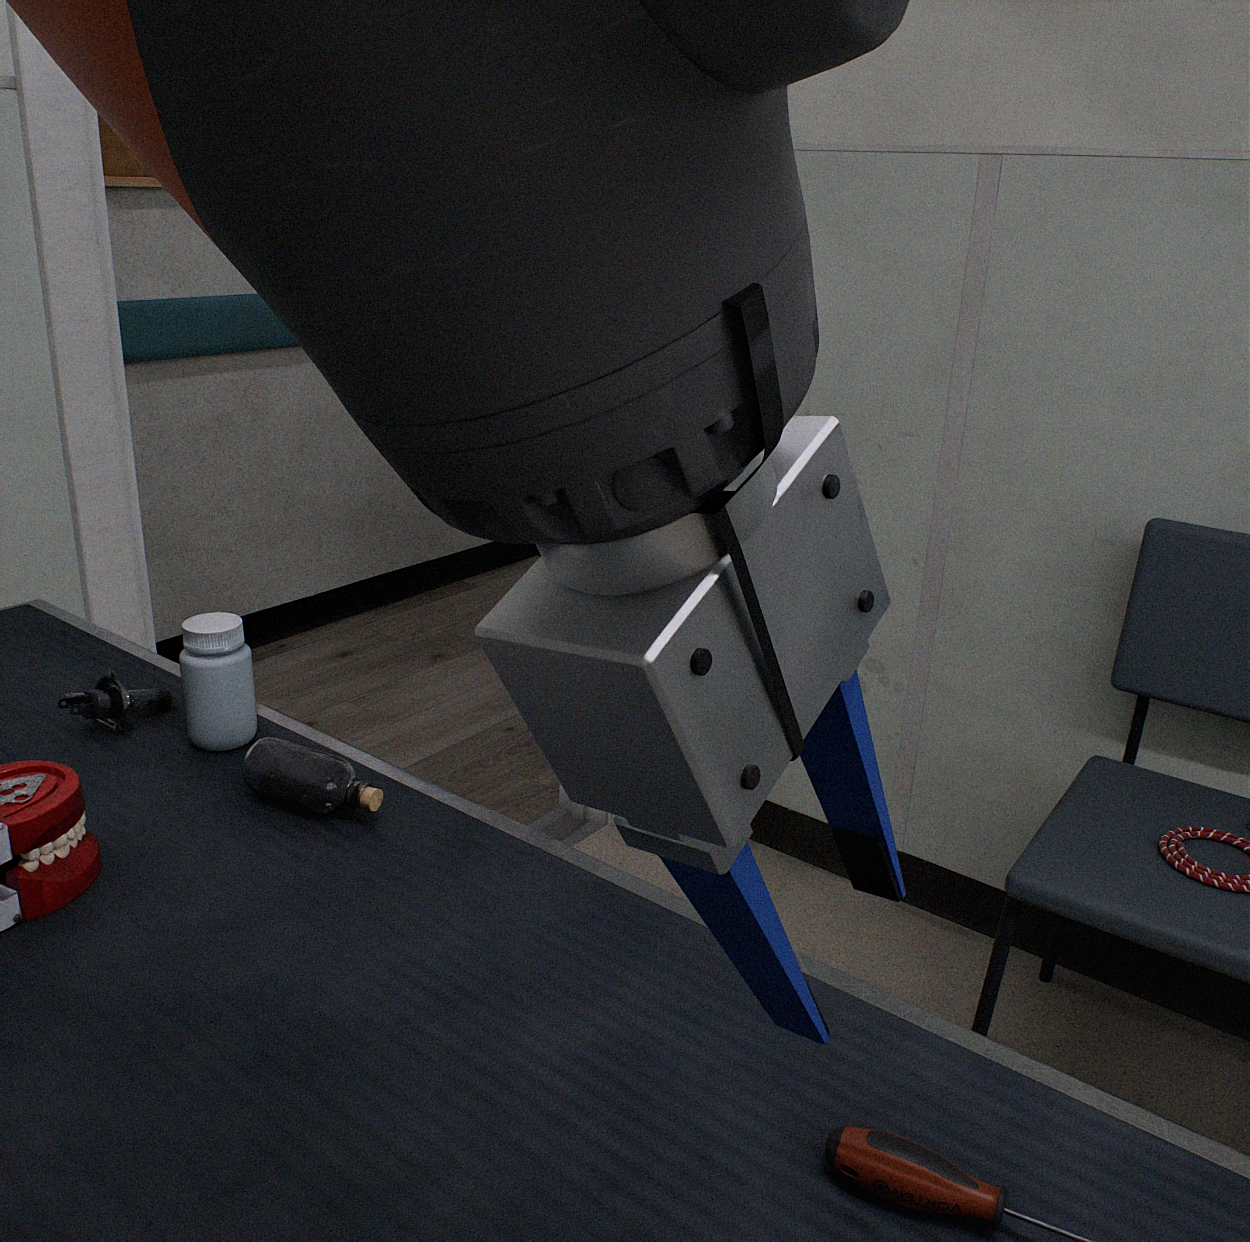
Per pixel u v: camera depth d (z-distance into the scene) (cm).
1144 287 158.3
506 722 274.4
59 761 81.0
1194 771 171.6
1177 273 155.3
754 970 33.6
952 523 185.2
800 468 26.7
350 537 330.3
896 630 196.6
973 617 187.2
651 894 69.4
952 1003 183.3
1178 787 160.3
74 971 59.7
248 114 16.0
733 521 24.5
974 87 165.2
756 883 30.2
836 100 178.3
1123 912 131.5
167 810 75.4
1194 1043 175.9
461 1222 46.1
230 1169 48.1
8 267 112.9
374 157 16.2
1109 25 152.3
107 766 80.7
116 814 74.6
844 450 28.2
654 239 18.3
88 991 58.2
